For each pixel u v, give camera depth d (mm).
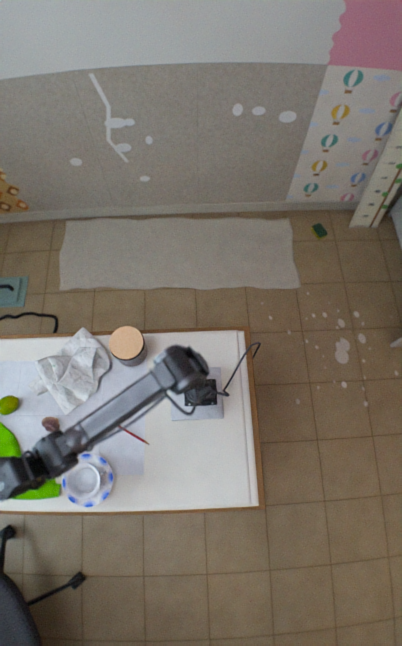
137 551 1646
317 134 1747
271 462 1790
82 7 1138
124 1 1133
